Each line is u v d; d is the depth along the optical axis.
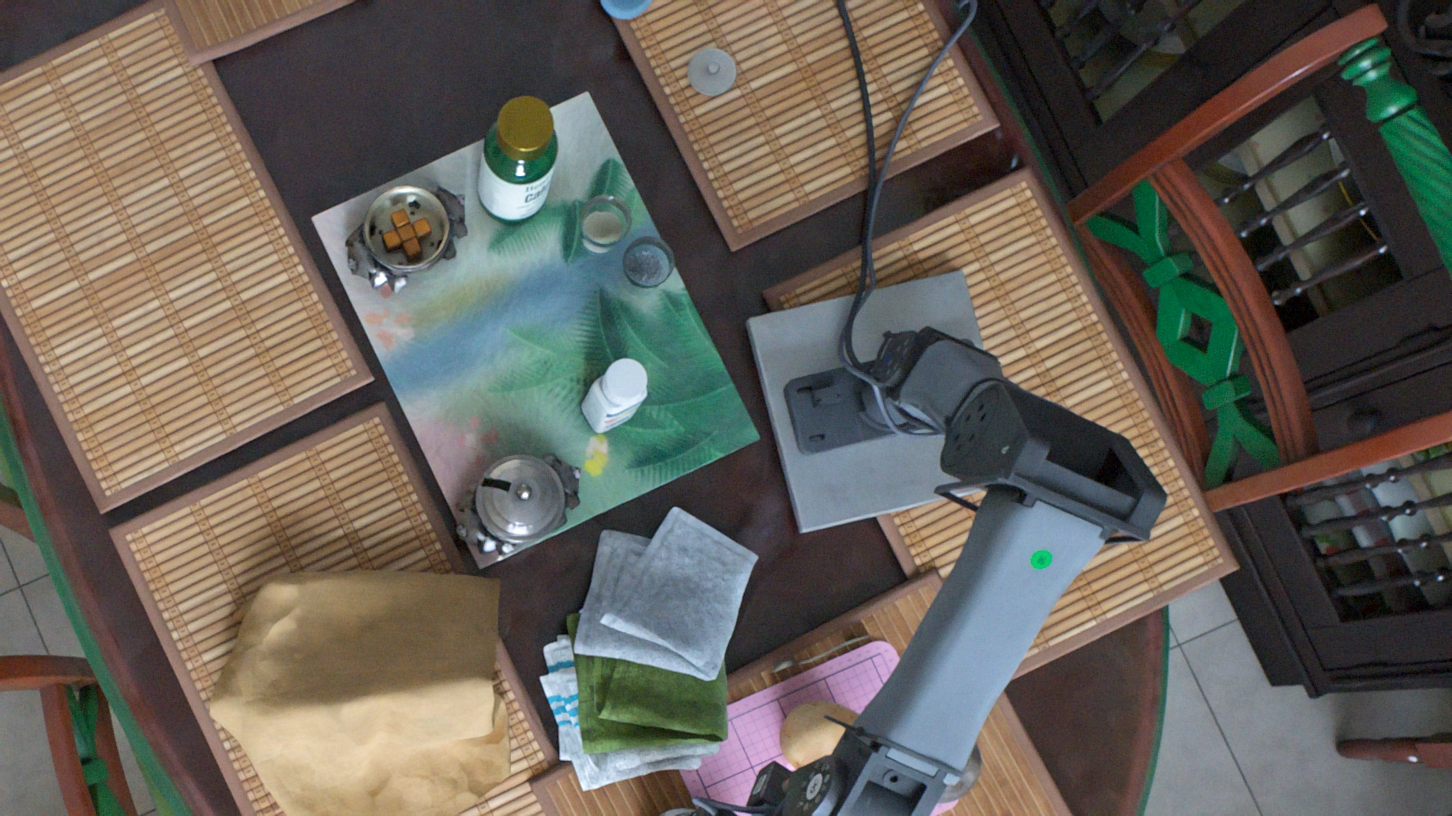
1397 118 0.967
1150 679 1.015
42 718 1.767
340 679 0.931
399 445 1.018
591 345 1.019
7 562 1.782
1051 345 1.023
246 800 1.000
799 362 1.010
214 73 1.039
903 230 1.029
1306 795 1.757
